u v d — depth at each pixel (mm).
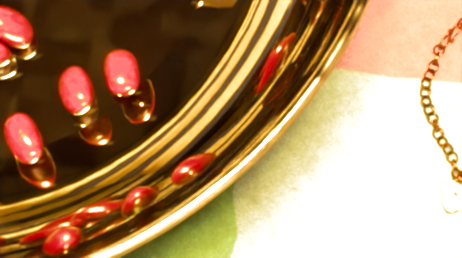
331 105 374
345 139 371
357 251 362
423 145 370
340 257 362
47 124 371
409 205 366
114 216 344
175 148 357
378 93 374
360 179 368
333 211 366
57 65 375
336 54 292
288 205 366
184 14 379
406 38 378
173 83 370
